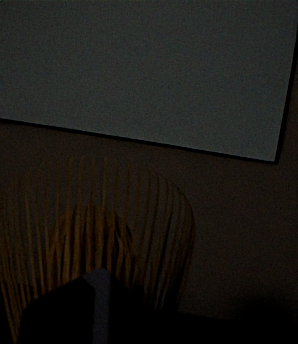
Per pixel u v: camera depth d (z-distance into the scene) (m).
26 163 0.255
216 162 0.267
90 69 0.249
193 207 0.268
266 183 0.271
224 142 0.261
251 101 0.260
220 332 1.081
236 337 1.087
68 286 0.121
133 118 0.254
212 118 0.259
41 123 0.249
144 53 0.251
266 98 0.261
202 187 0.267
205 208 0.269
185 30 0.252
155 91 0.254
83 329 0.114
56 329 0.111
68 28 0.245
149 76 0.252
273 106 0.262
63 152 0.257
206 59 0.255
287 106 0.267
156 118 0.256
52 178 0.258
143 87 0.253
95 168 0.260
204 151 0.265
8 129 0.252
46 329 0.113
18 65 0.244
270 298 0.281
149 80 0.253
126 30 0.248
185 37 0.252
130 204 0.264
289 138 0.270
